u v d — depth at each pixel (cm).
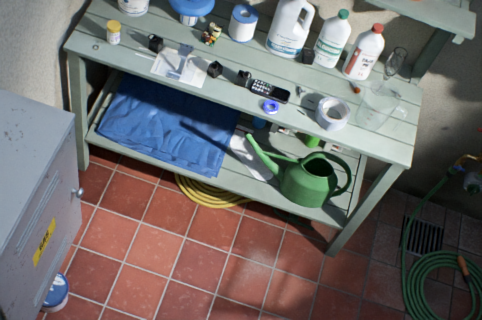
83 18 218.4
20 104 164.0
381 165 291.7
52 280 205.2
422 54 224.3
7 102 163.6
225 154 265.4
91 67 263.5
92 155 285.0
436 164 279.5
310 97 217.6
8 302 163.7
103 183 278.8
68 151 171.3
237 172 262.3
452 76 234.5
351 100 220.2
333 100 213.0
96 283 255.1
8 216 147.7
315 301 267.6
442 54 227.3
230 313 258.5
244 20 216.6
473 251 293.8
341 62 228.6
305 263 275.9
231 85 214.3
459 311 276.6
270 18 233.8
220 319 256.5
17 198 150.4
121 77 277.2
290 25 211.4
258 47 225.3
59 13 204.7
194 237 273.2
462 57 225.7
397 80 229.0
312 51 221.7
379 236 289.3
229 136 269.4
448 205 302.0
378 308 270.8
